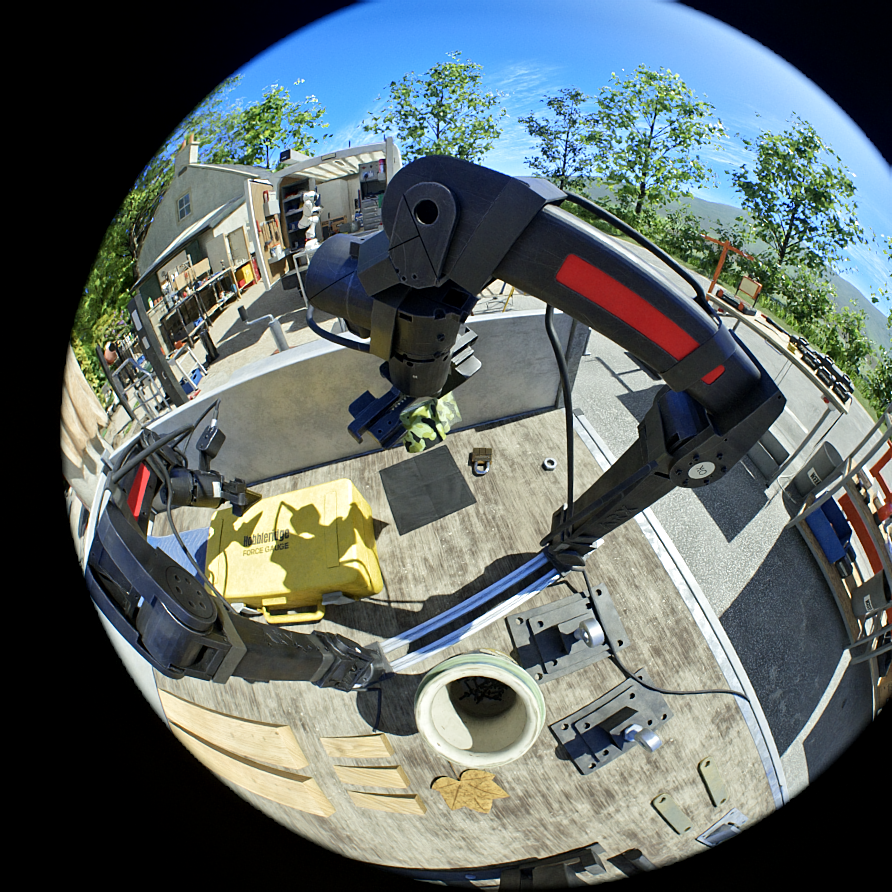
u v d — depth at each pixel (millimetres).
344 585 334
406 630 384
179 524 361
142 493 74
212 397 329
